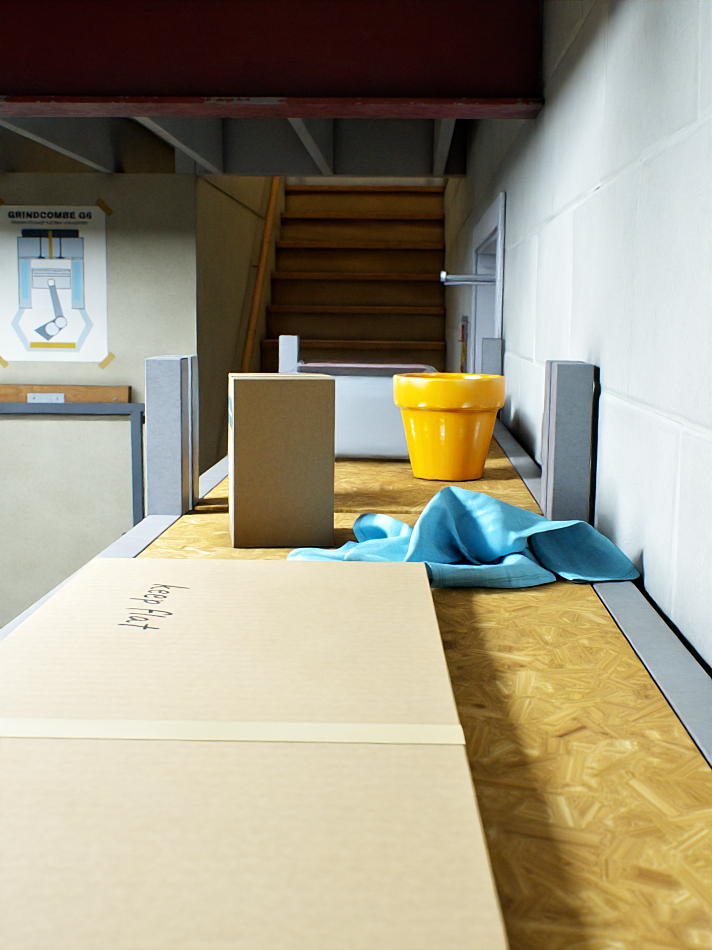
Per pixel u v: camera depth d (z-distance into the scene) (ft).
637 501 3.185
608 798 1.689
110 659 2.083
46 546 15.142
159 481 3.966
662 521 2.858
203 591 2.596
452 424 4.765
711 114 2.483
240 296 18.398
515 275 7.087
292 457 3.421
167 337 14.708
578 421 3.875
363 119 14.243
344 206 24.293
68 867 1.306
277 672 2.020
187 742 1.688
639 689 2.184
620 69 3.584
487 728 1.968
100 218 14.543
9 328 14.780
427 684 1.965
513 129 7.431
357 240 23.625
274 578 2.731
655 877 1.453
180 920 1.195
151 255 14.580
